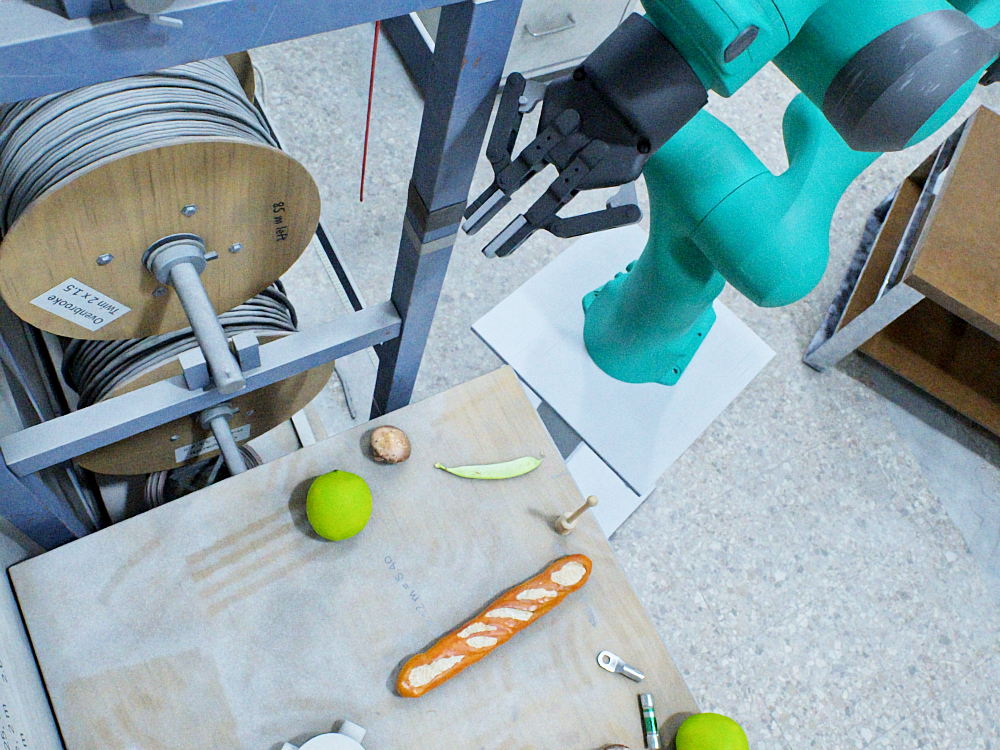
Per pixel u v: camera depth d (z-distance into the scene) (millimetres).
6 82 383
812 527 1957
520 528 931
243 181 744
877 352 1998
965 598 1959
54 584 816
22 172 687
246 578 853
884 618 1898
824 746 1754
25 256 694
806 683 1801
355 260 2010
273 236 842
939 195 1889
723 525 1915
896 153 2524
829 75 547
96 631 807
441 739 827
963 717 1839
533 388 1173
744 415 2045
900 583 1942
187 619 827
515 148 2246
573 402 1175
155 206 717
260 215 801
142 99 700
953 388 1998
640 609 920
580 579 900
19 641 772
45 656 790
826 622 1867
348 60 2258
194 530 862
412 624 866
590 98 534
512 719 848
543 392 1172
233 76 815
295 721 808
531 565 916
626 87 503
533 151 542
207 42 418
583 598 912
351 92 2216
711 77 514
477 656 845
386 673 842
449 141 589
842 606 1890
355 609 861
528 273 2091
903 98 520
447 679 835
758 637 1822
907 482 2058
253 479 896
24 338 1641
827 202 881
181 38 408
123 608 820
